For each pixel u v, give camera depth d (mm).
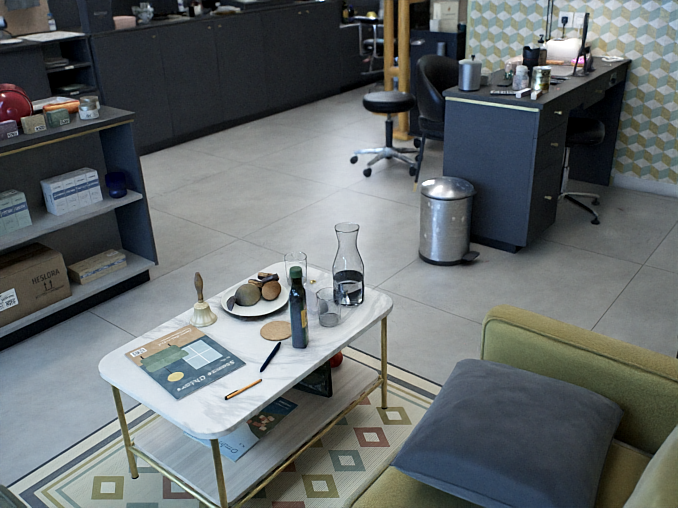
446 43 4290
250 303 1978
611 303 2749
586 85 3157
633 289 2848
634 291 2832
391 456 1447
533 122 2860
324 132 5237
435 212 2993
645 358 1412
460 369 1461
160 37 4635
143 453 2030
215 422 1528
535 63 3181
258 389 1633
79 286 2825
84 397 2296
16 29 4312
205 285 3004
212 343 1815
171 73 4784
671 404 1374
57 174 2797
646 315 2657
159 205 3921
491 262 3119
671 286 2861
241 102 5396
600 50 3732
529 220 3063
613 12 3616
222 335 1859
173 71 4794
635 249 3194
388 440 2047
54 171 2783
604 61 3591
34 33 4370
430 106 3640
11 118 2479
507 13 3992
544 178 3077
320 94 6224
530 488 1162
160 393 1632
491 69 4191
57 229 2863
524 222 3070
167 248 3375
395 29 5820
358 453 2000
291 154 4743
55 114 2527
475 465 1208
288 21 5584
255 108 5539
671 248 3191
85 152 2874
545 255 3167
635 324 2601
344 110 5860
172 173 4445
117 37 4375
